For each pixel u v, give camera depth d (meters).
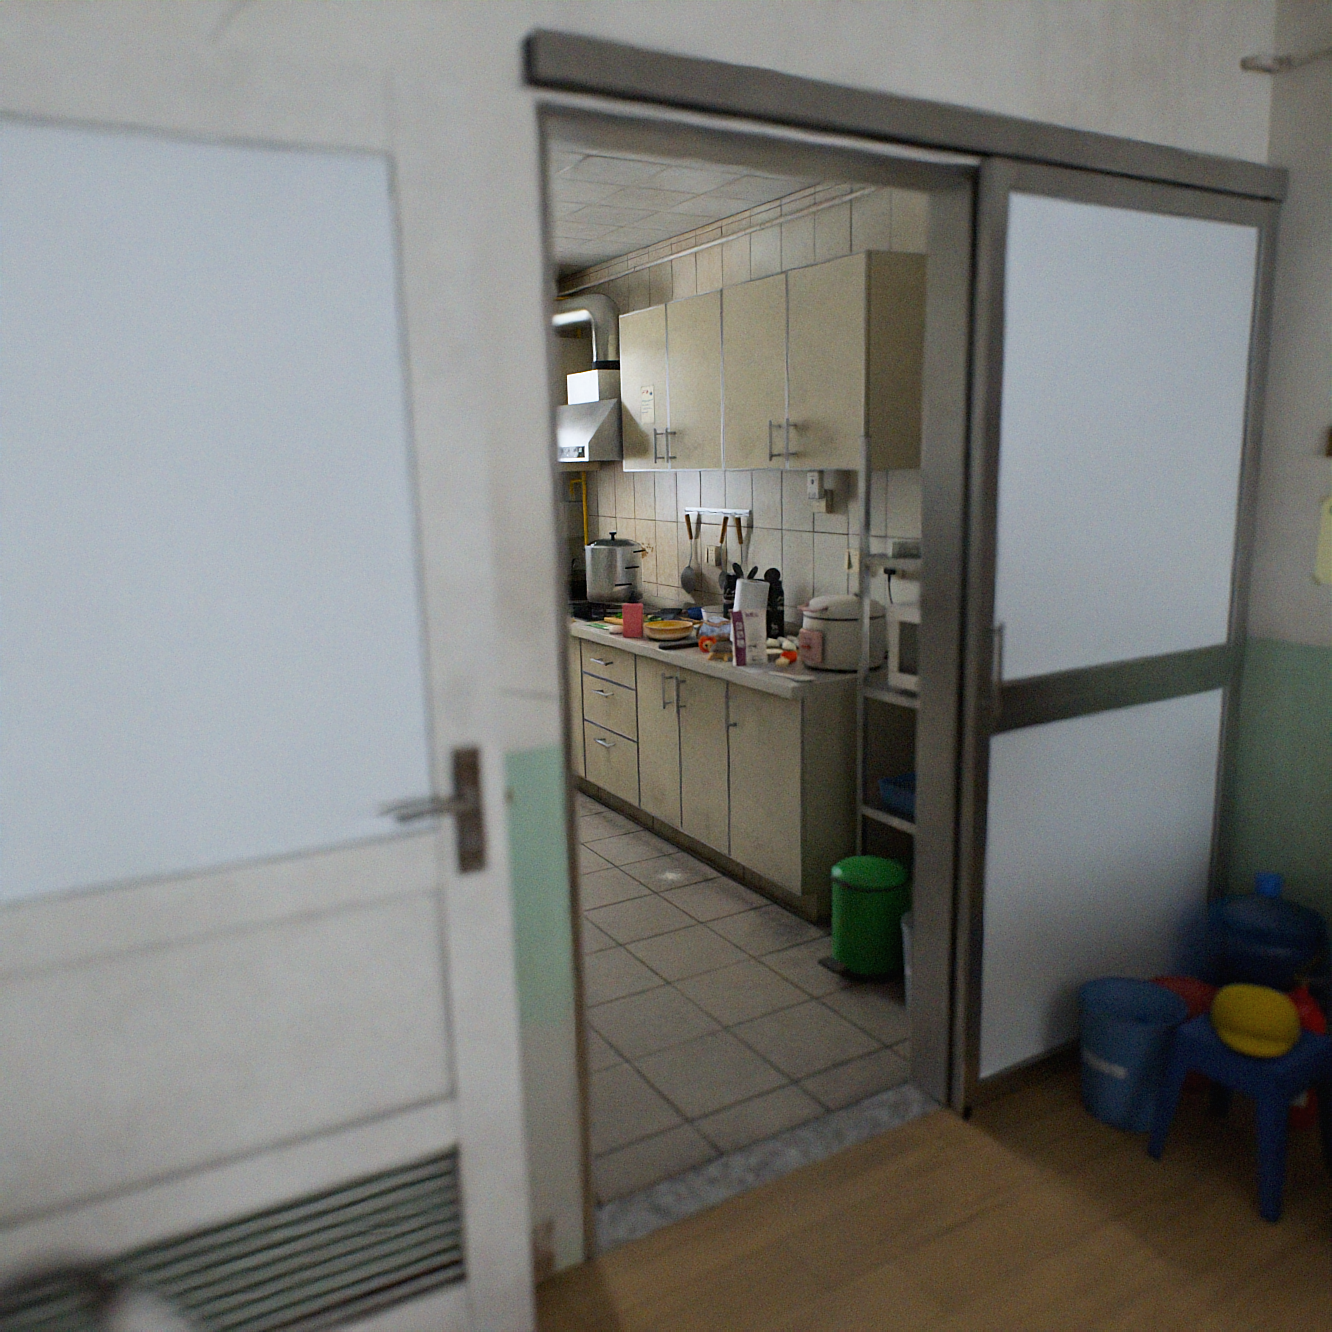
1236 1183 2.231
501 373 1.709
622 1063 2.734
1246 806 2.810
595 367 4.980
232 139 1.374
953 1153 2.348
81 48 1.284
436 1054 1.717
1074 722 2.477
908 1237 2.100
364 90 1.433
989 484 2.209
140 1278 1.642
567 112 1.699
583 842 4.321
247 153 1.398
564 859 1.902
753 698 3.589
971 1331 1.872
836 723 3.444
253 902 1.536
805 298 3.487
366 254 1.484
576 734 4.856
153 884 1.471
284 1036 1.600
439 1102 1.722
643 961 3.284
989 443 2.191
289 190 1.427
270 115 1.387
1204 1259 2.025
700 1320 1.911
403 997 1.676
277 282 1.438
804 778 3.415
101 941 1.452
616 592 4.875
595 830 4.458
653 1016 2.958
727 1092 2.595
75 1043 1.469
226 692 1.491
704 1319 1.913
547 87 1.664
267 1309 1.752
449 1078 1.734
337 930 1.611
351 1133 1.660
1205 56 2.415
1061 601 2.392
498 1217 1.803
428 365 1.528
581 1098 1.999
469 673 1.629
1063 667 2.429
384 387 1.523
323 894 1.580
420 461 1.545
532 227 1.698
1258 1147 2.127
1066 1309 1.915
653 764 4.254
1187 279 2.439
